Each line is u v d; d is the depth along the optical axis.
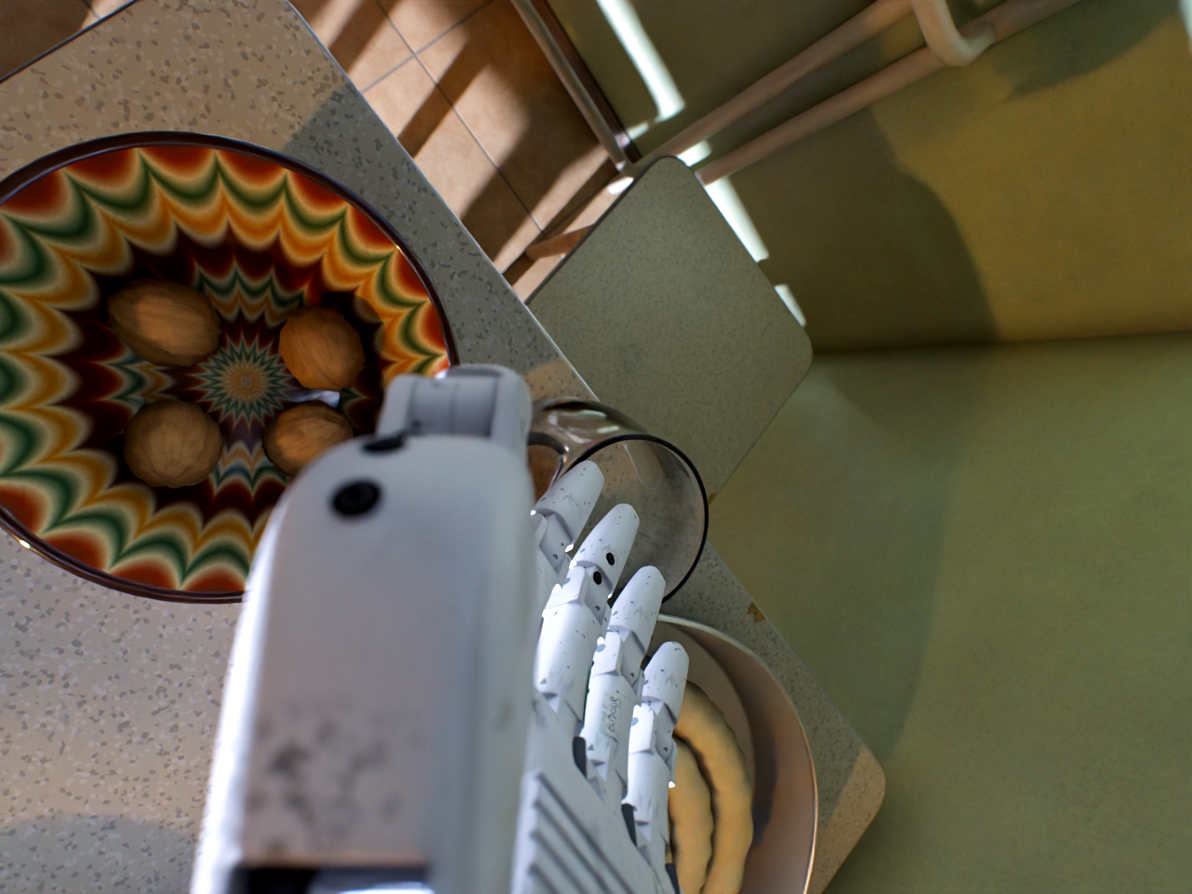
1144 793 0.402
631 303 0.660
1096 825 0.405
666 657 0.176
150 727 0.252
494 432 0.061
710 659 0.375
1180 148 0.550
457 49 0.971
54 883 0.244
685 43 0.840
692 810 0.336
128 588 0.189
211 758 0.263
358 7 0.904
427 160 0.972
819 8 0.683
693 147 0.969
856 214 0.843
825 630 0.655
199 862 0.266
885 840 0.474
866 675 0.587
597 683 0.147
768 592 0.749
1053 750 0.450
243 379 0.242
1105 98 0.562
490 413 0.063
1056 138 0.612
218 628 0.258
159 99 0.228
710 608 0.374
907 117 0.701
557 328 0.626
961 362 0.847
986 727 0.489
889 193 0.785
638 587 0.177
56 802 0.241
